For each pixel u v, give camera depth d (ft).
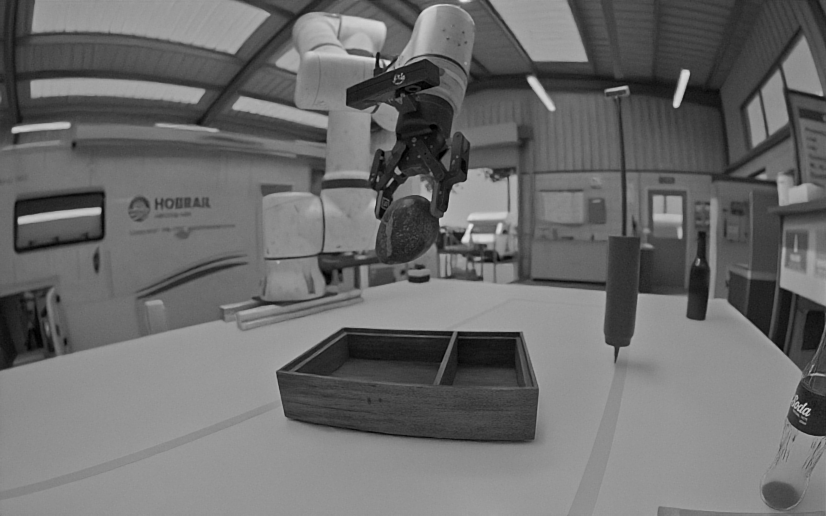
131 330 5.984
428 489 0.818
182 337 1.975
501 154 24.827
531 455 0.963
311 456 0.926
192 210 7.622
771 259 4.458
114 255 5.509
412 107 1.256
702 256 2.280
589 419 1.145
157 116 16.572
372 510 0.721
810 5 3.165
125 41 7.925
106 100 11.316
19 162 2.215
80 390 0.893
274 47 13.897
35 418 0.495
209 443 0.880
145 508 0.485
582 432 1.065
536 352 1.902
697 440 0.884
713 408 1.056
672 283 20.208
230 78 16.772
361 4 13.832
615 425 1.079
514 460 0.944
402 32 17.355
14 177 2.158
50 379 0.837
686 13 9.938
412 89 1.120
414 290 4.052
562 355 1.833
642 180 20.305
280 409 1.201
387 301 3.412
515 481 0.844
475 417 1.030
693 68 14.844
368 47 2.722
